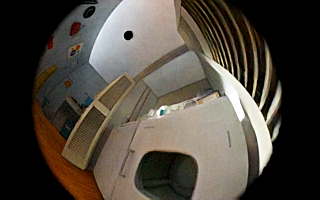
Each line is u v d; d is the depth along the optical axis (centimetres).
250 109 7.6
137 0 52.8
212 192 6.6
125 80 156.7
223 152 14.3
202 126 26.4
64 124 79.0
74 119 131.6
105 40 136.5
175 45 130.2
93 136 74.8
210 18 7.0
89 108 82.1
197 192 9.4
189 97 159.3
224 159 12.5
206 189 8.7
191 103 114.5
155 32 116.8
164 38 123.8
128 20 96.6
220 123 21.5
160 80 204.7
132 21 99.1
